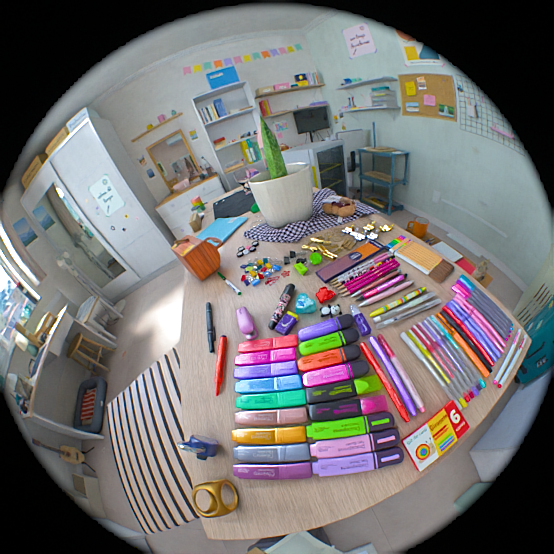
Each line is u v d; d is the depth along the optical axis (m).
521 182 0.370
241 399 0.254
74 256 1.463
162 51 0.653
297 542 0.258
